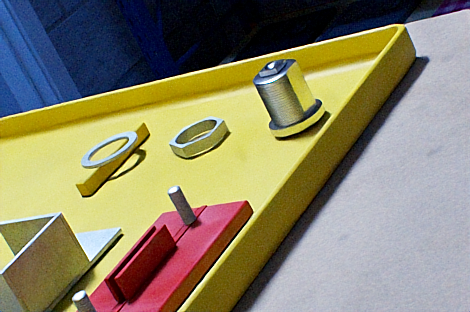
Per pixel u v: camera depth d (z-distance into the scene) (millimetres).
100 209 505
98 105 605
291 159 463
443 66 484
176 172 504
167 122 563
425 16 2912
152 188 500
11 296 426
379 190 415
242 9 3466
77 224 502
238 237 392
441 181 401
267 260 403
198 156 508
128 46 3254
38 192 558
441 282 347
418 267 360
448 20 526
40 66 2993
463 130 426
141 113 590
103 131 594
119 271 406
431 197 394
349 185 428
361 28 2993
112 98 597
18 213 545
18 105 3294
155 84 579
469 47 490
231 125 523
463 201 383
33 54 2980
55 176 567
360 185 425
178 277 401
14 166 608
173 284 398
